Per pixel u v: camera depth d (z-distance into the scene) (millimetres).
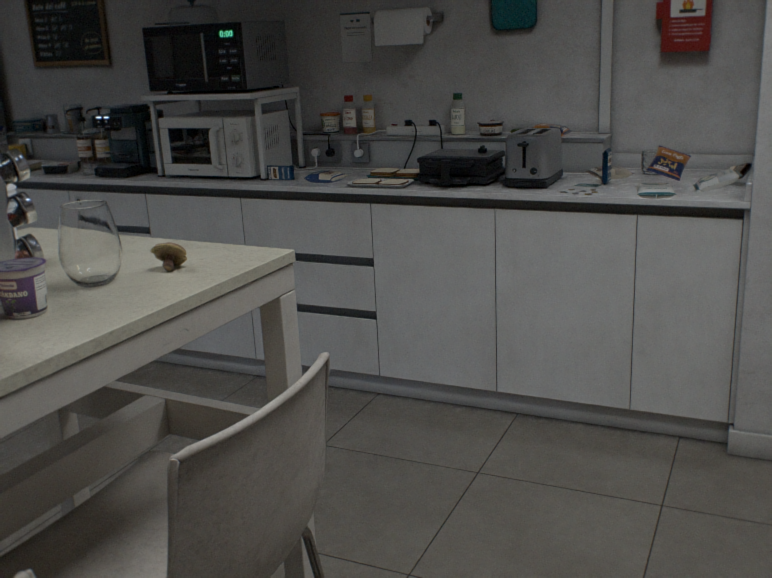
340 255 3362
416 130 3536
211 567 1022
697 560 2333
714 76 3165
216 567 1029
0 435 898
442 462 2931
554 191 2979
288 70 3687
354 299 3392
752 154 3186
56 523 1332
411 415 3303
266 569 1134
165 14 4103
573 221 2928
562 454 2946
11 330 1041
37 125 4523
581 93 3386
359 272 3347
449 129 3661
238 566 1064
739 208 2673
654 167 3091
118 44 4270
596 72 3339
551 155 3045
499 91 3522
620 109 3340
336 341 3486
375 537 2513
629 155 3358
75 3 4296
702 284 2805
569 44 3352
